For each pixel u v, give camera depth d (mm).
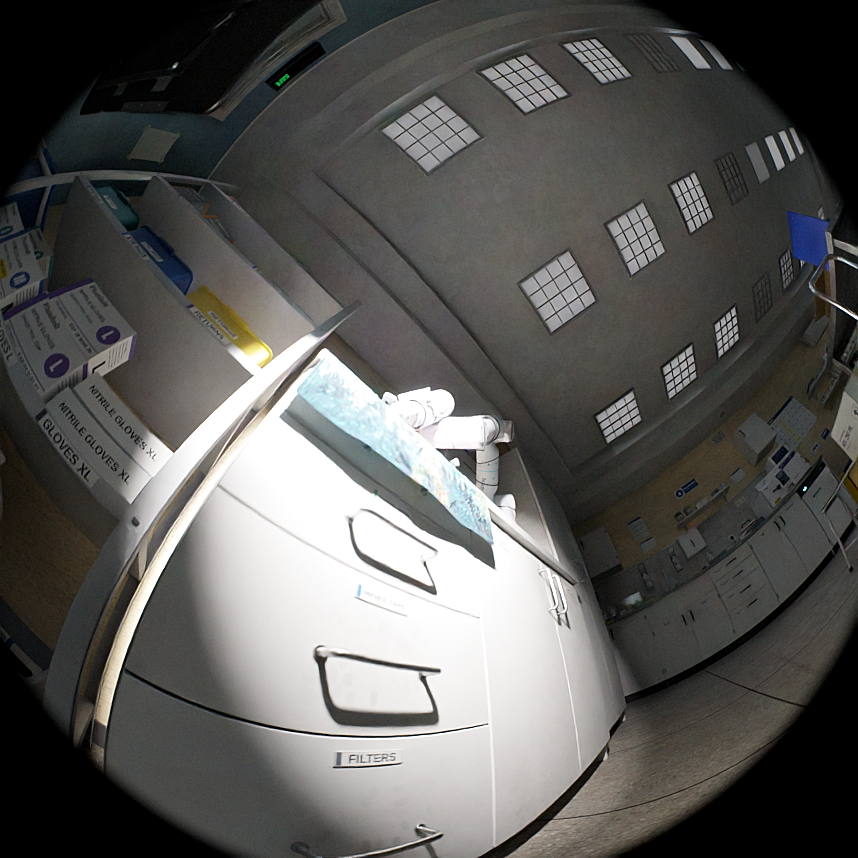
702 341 2237
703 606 1264
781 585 701
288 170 1409
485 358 2327
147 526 205
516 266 2048
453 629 357
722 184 1084
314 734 133
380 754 144
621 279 2010
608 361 2492
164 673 85
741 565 1176
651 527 2577
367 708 184
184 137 654
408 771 140
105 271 313
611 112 1042
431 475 513
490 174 1612
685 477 2568
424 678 256
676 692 745
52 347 156
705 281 1835
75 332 201
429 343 2059
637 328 2264
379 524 387
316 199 1577
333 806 69
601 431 2957
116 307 372
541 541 1369
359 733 155
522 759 220
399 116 1299
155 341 435
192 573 159
